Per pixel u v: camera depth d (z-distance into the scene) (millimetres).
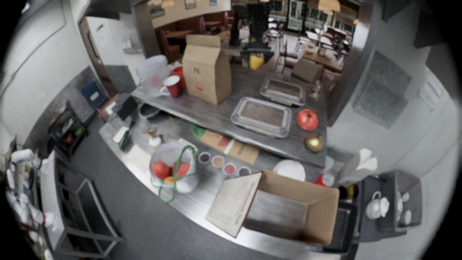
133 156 714
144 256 799
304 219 463
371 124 418
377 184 487
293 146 491
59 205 348
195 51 542
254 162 686
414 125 229
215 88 574
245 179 452
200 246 969
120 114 872
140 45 760
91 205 1056
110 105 1204
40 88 720
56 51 847
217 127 569
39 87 688
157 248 899
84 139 1864
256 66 512
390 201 305
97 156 1620
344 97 432
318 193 393
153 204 1242
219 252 929
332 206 314
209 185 614
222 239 1025
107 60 1191
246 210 323
